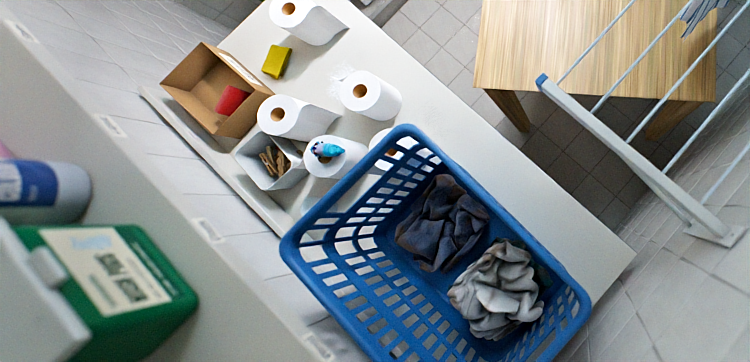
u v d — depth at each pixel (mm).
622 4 1085
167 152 804
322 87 929
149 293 365
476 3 1933
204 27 1628
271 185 818
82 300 319
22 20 818
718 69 1833
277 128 811
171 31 1339
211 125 872
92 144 437
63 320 297
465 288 710
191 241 415
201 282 408
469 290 686
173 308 374
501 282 731
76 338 295
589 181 1769
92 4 1093
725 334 384
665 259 736
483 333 728
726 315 408
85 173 427
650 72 1050
